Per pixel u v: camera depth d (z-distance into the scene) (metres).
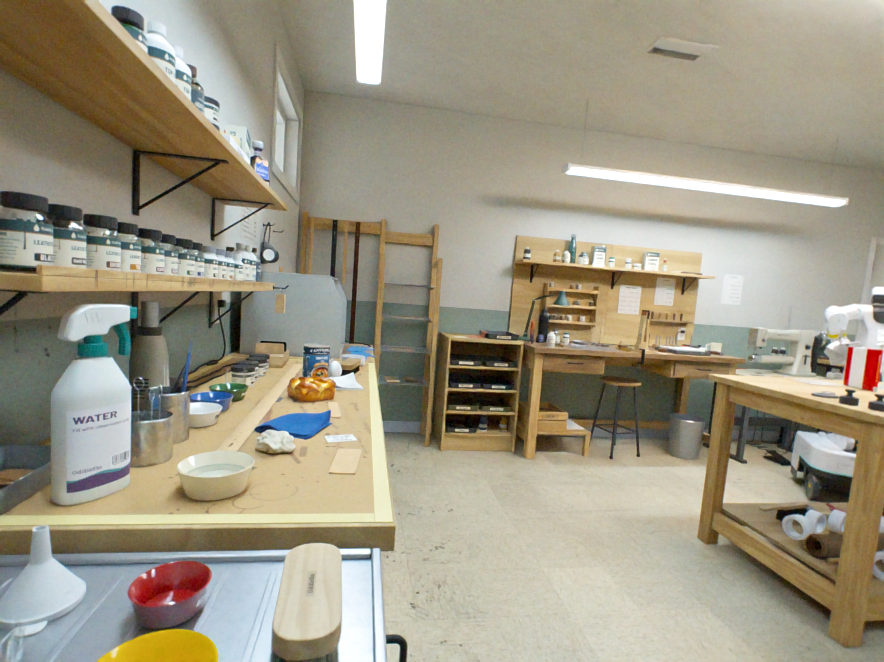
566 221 4.059
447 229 3.902
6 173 0.718
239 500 0.654
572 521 2.595
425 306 3.939
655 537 2.481
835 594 1.780
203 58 1.498
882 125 3.504
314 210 3.718
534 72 3.081
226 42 1.714
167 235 0.950
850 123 3.509
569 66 2.971
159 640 0.393
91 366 0.614
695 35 2.543
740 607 1.934
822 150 4.097
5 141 0.713
